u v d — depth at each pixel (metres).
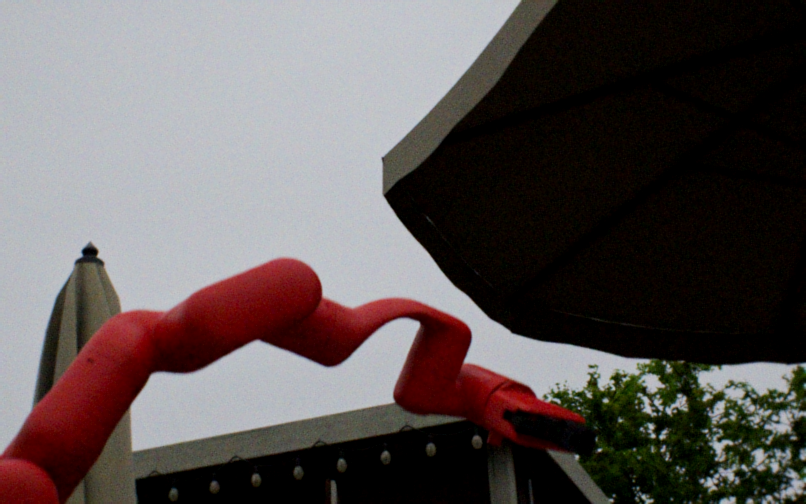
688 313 4.083
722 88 3.384
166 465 6.090
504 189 3.395
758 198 3.772
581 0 2.684
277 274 1.687
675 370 26.946
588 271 3.888
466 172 3.289
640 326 4.084
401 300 1.840
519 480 5.955
